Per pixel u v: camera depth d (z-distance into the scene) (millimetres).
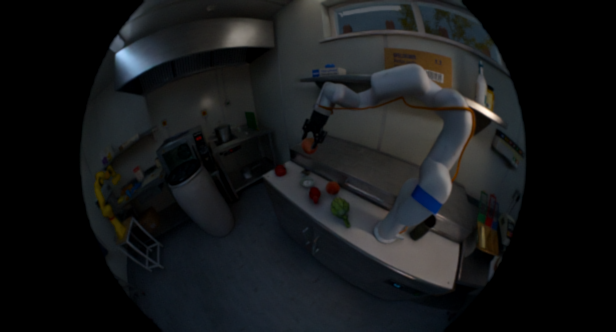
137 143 764
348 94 380
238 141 1520
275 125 1884
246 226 1407
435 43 244
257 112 2161
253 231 1349
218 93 1583
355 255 464
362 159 794
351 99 397
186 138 1041
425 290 169
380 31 445
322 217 581
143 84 527
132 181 712
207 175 1058
